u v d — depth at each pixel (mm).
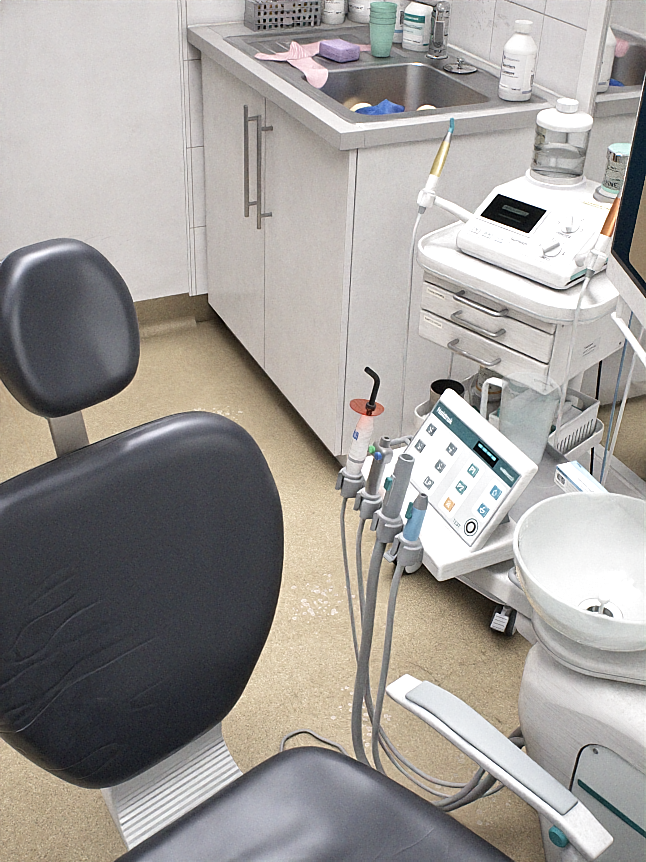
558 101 1967
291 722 2063
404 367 2178
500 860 1318
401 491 1457
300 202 2529
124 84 2927
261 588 1441
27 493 1218
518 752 1324
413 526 1427
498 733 1348
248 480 1389
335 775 1468
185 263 3296
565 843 1256
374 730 1644
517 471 1417
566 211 1933
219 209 3071
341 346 2500
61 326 1198
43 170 2954
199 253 3291
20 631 1222
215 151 2997
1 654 1202
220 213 3070
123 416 2949
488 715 2093
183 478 1345
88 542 1275
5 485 1221
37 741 1256
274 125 2573
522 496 1586
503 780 1307
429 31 2735
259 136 2582
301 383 2773
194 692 1412
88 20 2798
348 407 2607
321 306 2547
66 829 1849
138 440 1309
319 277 2521
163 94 2988
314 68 2577
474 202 2447
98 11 2797
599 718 1297
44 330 1182
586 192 2011
